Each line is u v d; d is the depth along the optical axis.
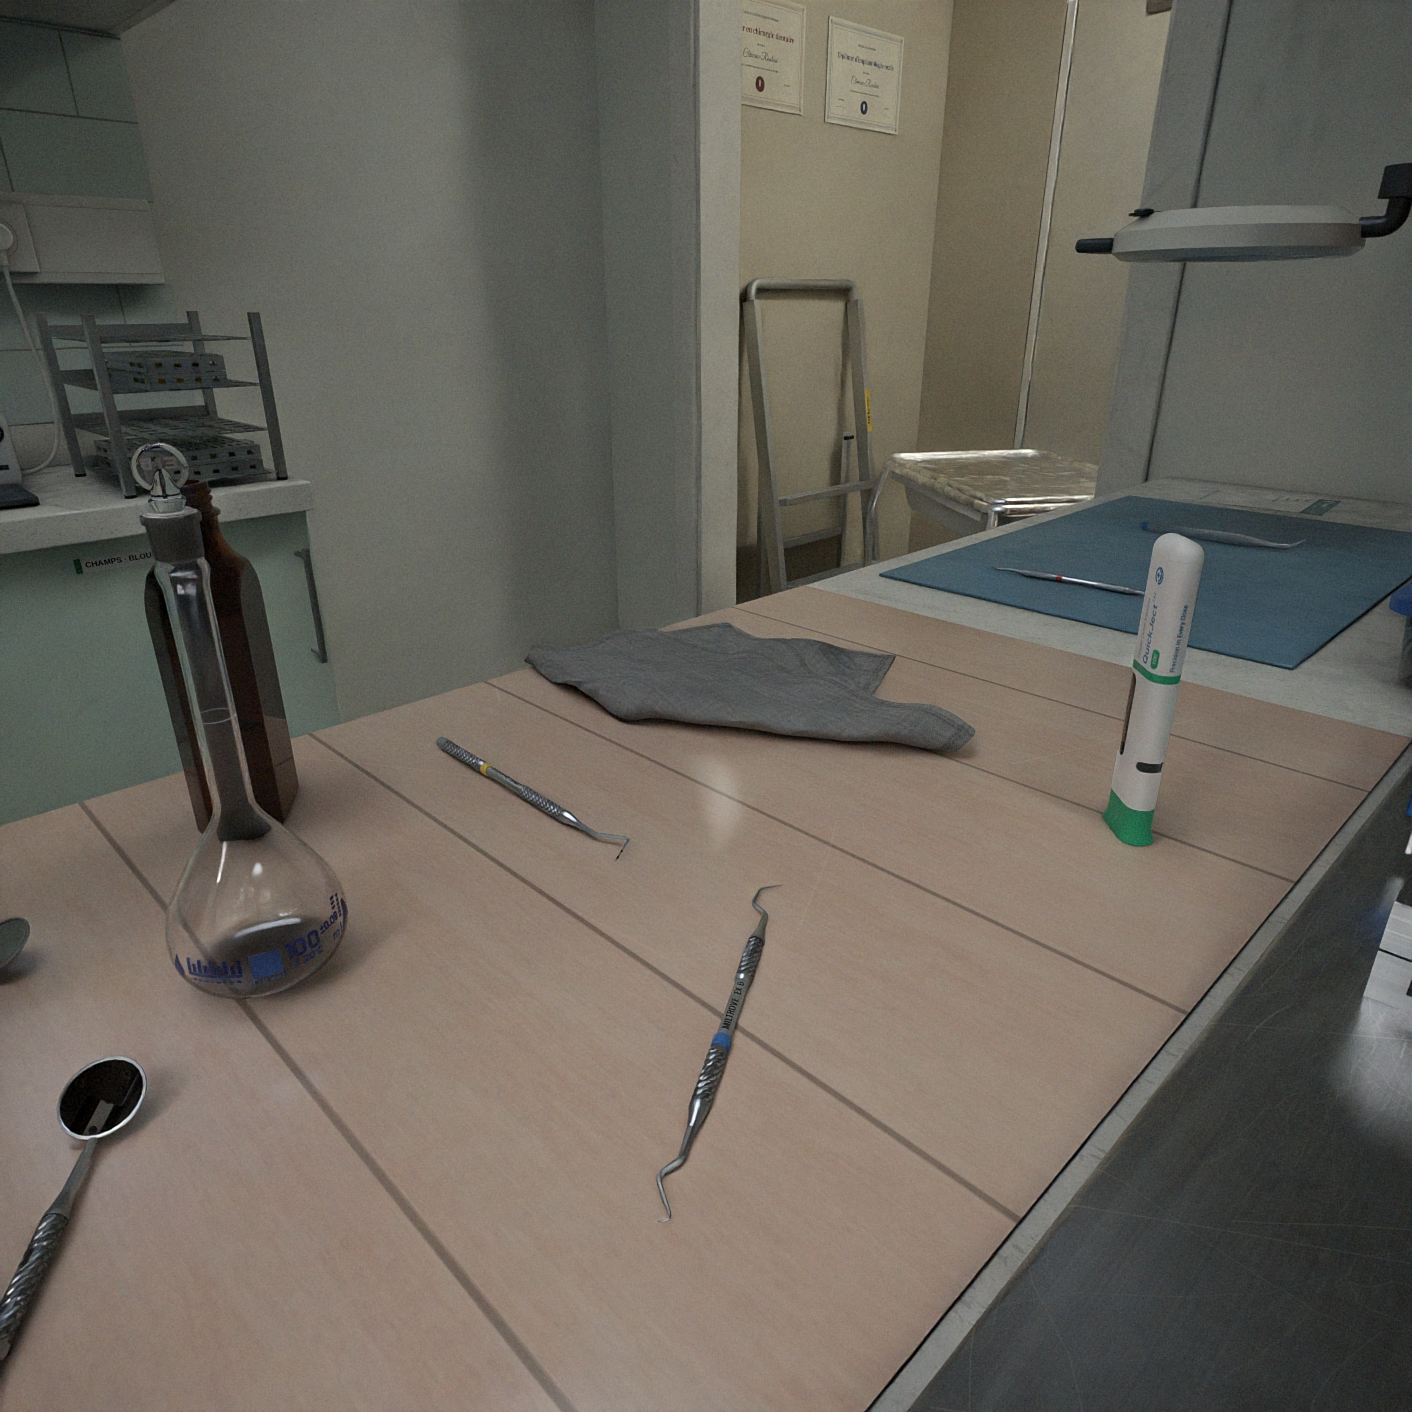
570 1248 0.248
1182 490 1.215
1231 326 1.214
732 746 0.524
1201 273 1.221
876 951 0.359
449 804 0.465
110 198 1.347
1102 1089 0.297
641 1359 0.222
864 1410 0.212
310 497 1.302
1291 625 0.707
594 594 2.220
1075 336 2.527
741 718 0.529
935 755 0.513
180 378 1.249
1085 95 2.352
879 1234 0.251
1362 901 0.356
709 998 0.335
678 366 1.901
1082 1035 0.318
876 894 0.393
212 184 1.466
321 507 1.721
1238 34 1.127
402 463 1.804
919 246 2.692
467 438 1.883
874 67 2.369
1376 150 1.067
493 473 1.946
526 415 1.961
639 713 0.545
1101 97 2.328
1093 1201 0.239
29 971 0.351
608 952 0.359
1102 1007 0.331
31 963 0.355
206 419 1.373
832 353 2.562
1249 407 1.224
